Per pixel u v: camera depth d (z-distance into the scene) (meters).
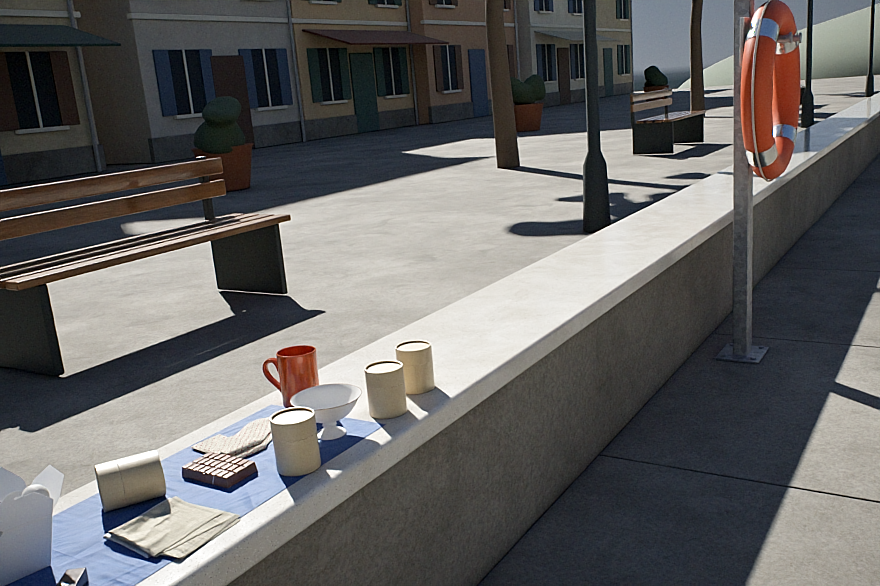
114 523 1.374
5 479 1.304
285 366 1.769
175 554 1.251
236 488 1.462
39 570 1.249
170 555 1.254
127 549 1.289
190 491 1.465
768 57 2.871
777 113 3.355
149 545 1.272
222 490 1.459
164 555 1.256
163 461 1.599
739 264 3.337
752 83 2.870
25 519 1.209
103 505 1.427
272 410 1.815
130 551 1.282
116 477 1.390
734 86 3.180
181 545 1.278
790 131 3.313
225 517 1.353
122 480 1.392
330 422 1.621
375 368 1.738
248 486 1.466
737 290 3.367
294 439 1.472
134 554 1.272
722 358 3.408
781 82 3.333
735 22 3.122
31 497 1.197
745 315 3.375
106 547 1.300
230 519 1.348
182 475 1.524
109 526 1.365
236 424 1.753
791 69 3.300
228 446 1.607
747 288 3.346
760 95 2.878
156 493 1.425
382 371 1.715
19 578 1.229
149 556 1.260
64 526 1.377
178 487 1.485
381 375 1.695
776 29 2.911
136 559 1.258
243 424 1.750
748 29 2.950
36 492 1.213
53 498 1.251
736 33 3.130
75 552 1.292
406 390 1.847
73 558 1.275
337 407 1.584
